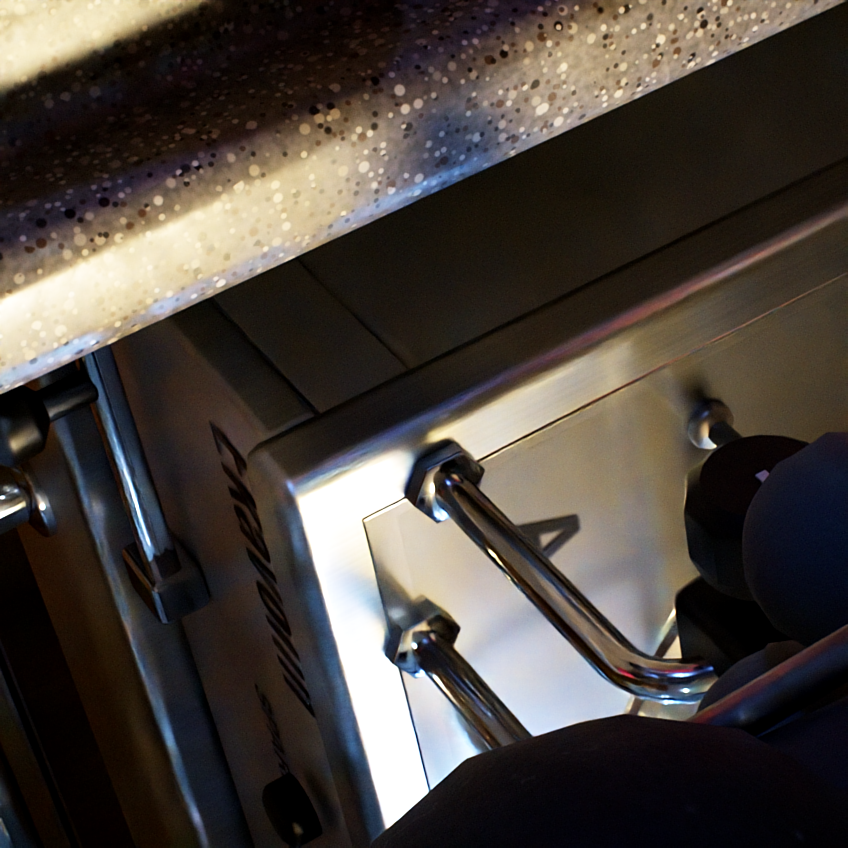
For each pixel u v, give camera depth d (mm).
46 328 398
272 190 407
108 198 397
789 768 91
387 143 415
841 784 93
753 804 87
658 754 89
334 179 413
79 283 397
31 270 392
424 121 416
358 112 410
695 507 387
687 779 88
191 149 403
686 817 86
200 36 420
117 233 396
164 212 399
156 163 401
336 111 409
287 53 421
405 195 423
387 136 414
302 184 410
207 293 413
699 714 98
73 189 398
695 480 391
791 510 166
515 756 91
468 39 417
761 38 449
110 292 401
